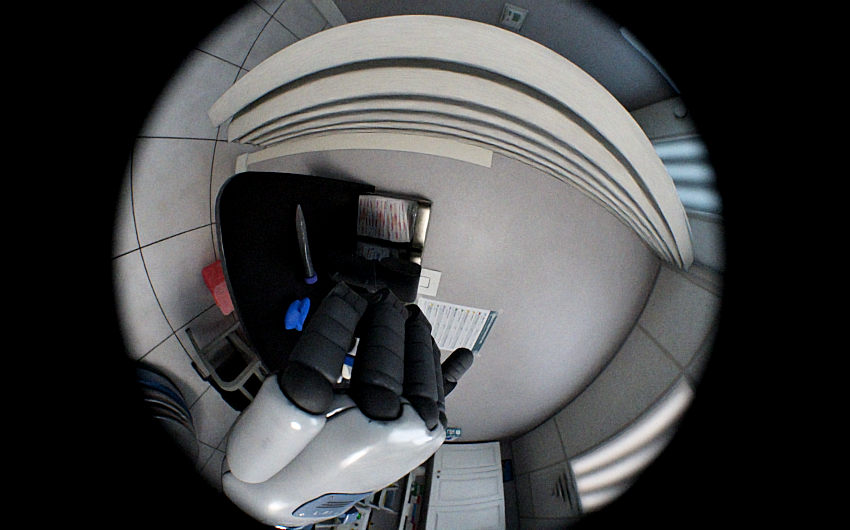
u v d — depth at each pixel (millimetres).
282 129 332
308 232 228
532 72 103
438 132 395
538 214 417
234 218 95
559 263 451
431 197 444
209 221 374
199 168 221
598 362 592
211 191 341
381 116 319
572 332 529
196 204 268
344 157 429
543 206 407
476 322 551
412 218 439
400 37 97
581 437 393
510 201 419
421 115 307
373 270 275
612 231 372
